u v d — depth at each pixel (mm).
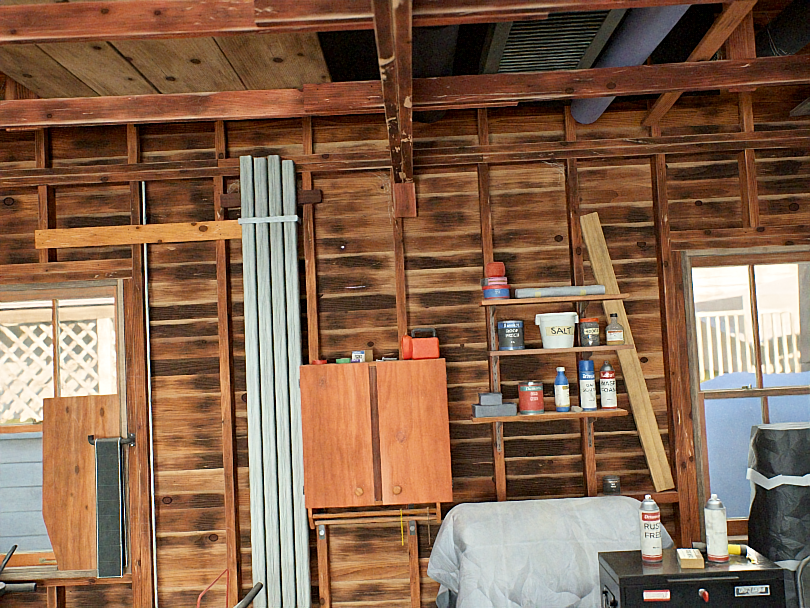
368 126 3749
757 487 3283
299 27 2053
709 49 2649
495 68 2713
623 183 3724
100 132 3765
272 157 3548
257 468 3426
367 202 3729
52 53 2402
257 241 3515
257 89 2810
